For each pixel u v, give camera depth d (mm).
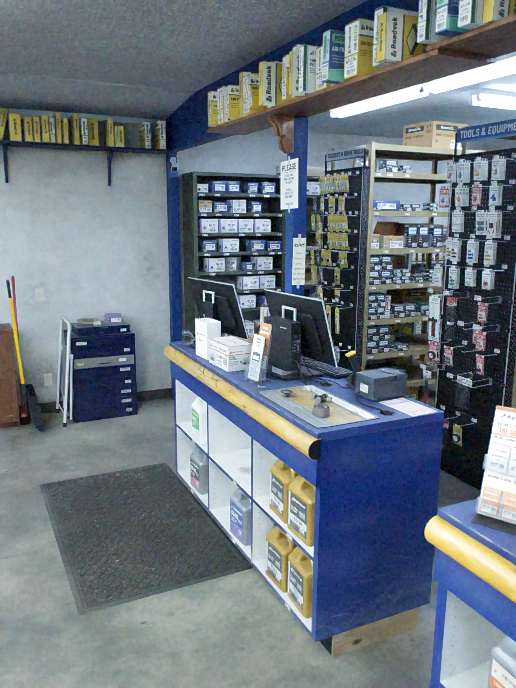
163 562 3177
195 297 3837
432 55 2133
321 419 2395
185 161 5702
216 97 3852
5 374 5062
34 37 3361
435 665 1773
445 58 2166
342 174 4935
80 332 5227
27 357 5425
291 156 3496
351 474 2358
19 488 4042
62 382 5403
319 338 2911
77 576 3055
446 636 1739
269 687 2347
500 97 4708
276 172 5856
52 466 4399
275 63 3155
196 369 3333
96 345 5269
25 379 5454
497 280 3772
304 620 2548
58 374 5521
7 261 5200
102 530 3500
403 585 2603
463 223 3827
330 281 5524
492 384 3852
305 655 2519
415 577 2625
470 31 1963
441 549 1622
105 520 3618
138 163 5518
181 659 2492
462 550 1549
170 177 5579
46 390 5553
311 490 2523
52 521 3600
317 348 2943
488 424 3932
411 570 2606
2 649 2543
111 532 3474
